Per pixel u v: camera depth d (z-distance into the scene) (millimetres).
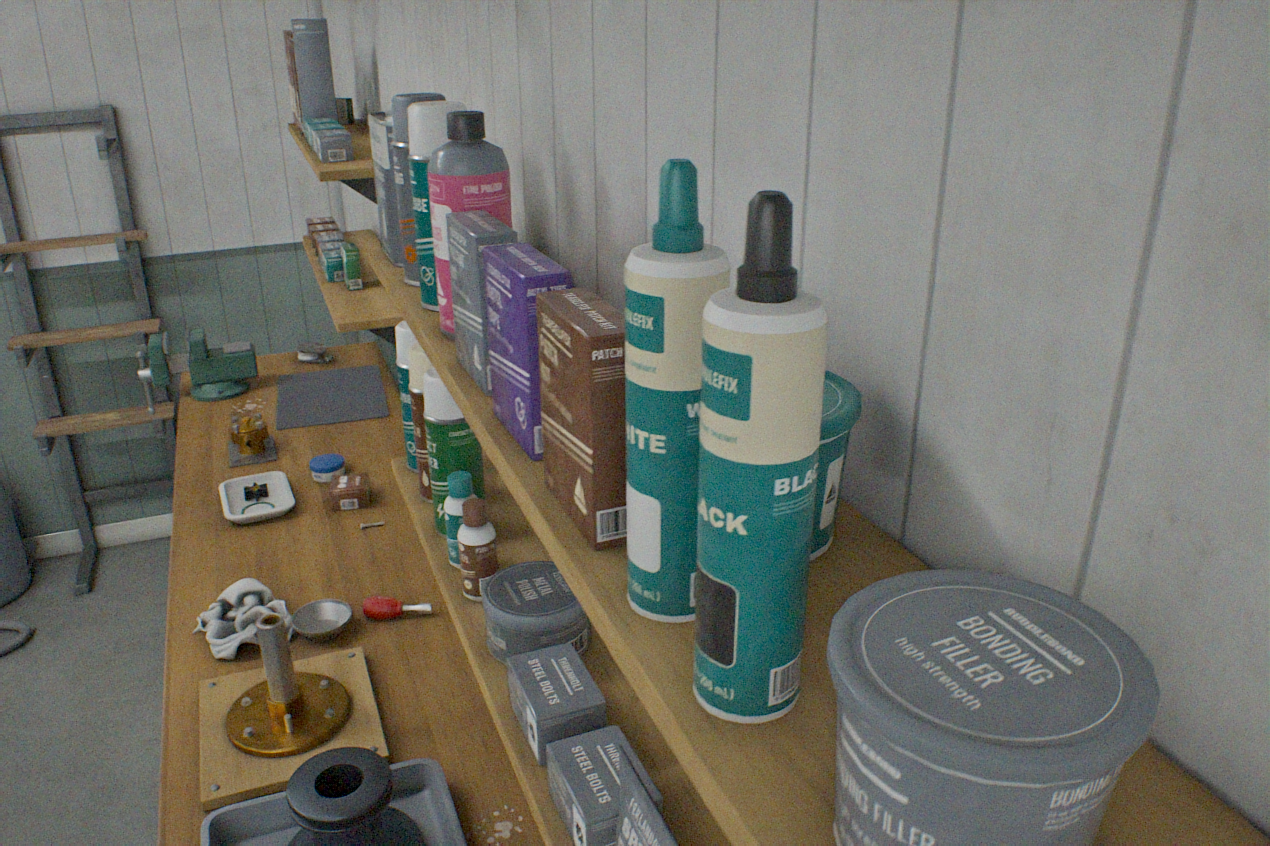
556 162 1117
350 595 1691
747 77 685
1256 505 370
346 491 1953
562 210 1124
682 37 770
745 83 689
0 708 2757
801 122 630
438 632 1593
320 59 2179
